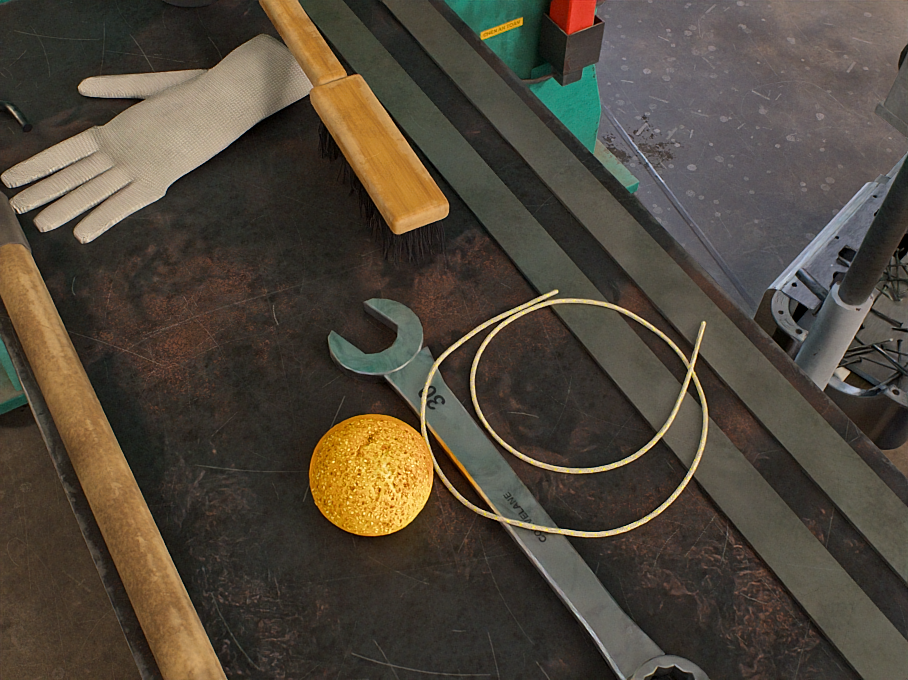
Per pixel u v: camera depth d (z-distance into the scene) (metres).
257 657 0.531
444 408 0.613
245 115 0.757
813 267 1.493
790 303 1.493
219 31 0.845
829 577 0.558
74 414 0.587
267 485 0.591
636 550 0.569
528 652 0.534
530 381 0.637
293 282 0.683
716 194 1.849
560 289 0.678
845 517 0.582
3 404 1.527
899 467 1.512
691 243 1.776
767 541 0.570
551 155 0.755
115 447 0.582
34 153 0.755
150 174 0.732
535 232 0.709
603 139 1.933
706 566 0.564
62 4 0.864
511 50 1.538
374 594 0.552
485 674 0.527
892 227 0.890
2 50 0.827
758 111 1.986
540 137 0.767
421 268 0.692
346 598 0.551
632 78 2.042
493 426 0.617
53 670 1.319
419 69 0.818
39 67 0.814
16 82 0.803
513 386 0.635
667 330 0.662
